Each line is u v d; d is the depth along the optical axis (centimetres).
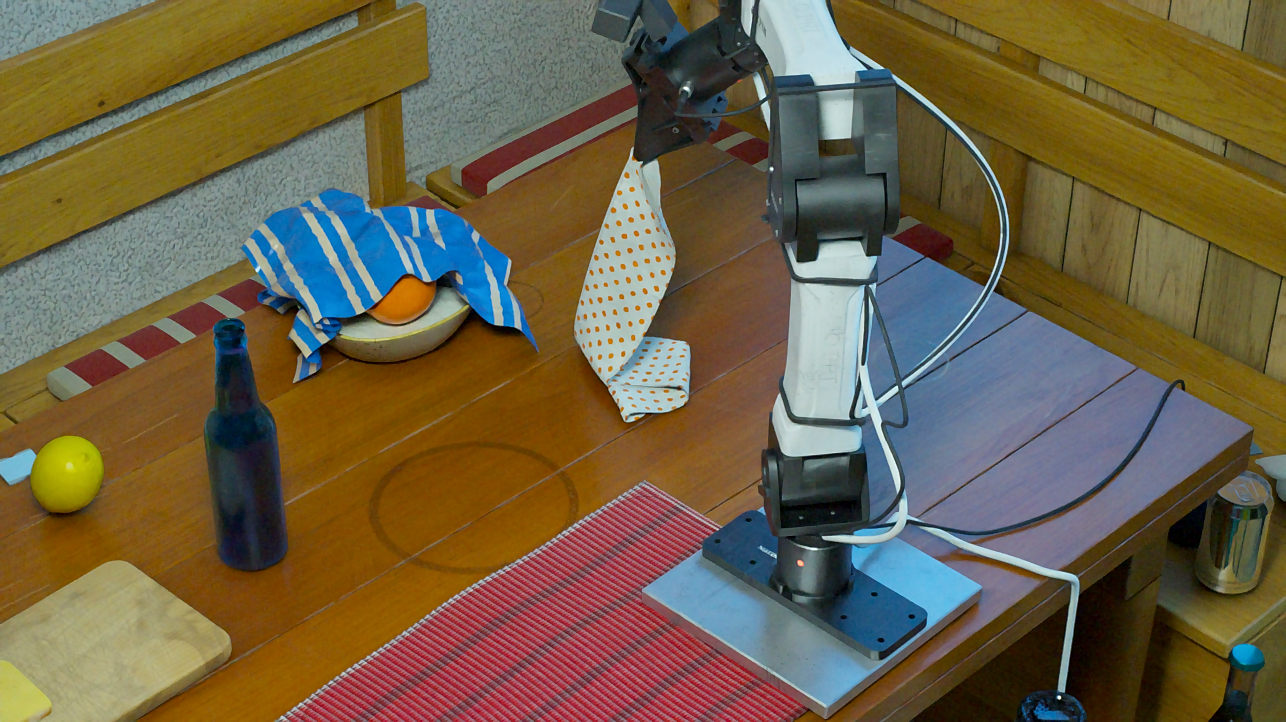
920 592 210.2
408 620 209.4
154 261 296.2
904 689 204.2
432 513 220.9
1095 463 227.6
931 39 298.6
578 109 328.8
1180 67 272.9
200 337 242.3
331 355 240.1
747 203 263.0
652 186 224.8
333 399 234.4
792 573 206.5
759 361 240.0
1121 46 277.7
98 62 270.9
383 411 232.9
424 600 211.4
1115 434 231.1
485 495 223.0
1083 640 246.1
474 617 209.3
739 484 224.6
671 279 251.3
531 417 232.4
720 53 211.6
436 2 311.2
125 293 295.1
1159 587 243.6
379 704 200.7
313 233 236.8
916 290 250.1
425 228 245.7
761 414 233.1
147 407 233.1
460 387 236.1
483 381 236.9
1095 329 295.6
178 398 234.3
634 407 231.8
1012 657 279.5
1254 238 275.2
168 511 220.7
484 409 233.4
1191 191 279.0
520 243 256.4
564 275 251.7
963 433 231.0
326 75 296.0
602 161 269.7
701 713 200.3
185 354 240.0
